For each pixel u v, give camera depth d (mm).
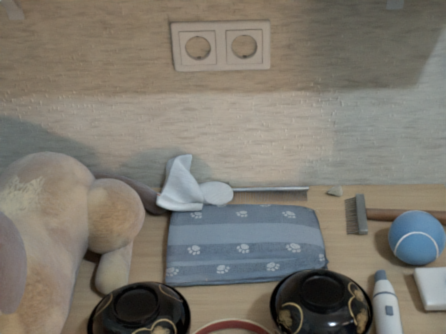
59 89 910
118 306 658
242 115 930
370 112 921
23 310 637
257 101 914
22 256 543
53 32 853
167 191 961
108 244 805
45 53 873
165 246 887
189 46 860
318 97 907
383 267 833
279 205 935
